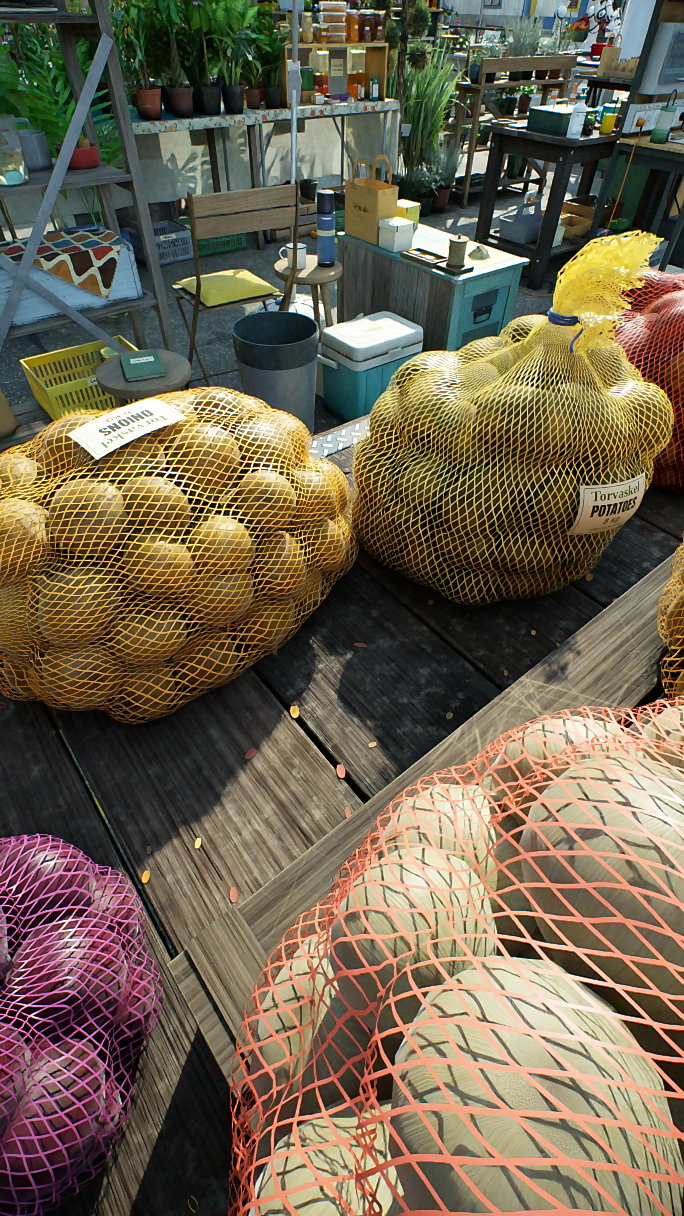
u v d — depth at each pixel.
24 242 1.879
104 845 0.412
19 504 0.411
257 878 0.400
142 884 0.396
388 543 0.585
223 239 3.893
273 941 0.270
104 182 1.703
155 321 3.115
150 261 1.908
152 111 3.176
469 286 2.264
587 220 3.751
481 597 0.561
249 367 1.983
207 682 0.480
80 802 0.434
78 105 1.554
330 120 4.462
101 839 0.415
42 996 0.270
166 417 0.433
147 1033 0.339
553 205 3.245
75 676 0.415
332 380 2.336
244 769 0.456
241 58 3.446
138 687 0.449
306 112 3.719
